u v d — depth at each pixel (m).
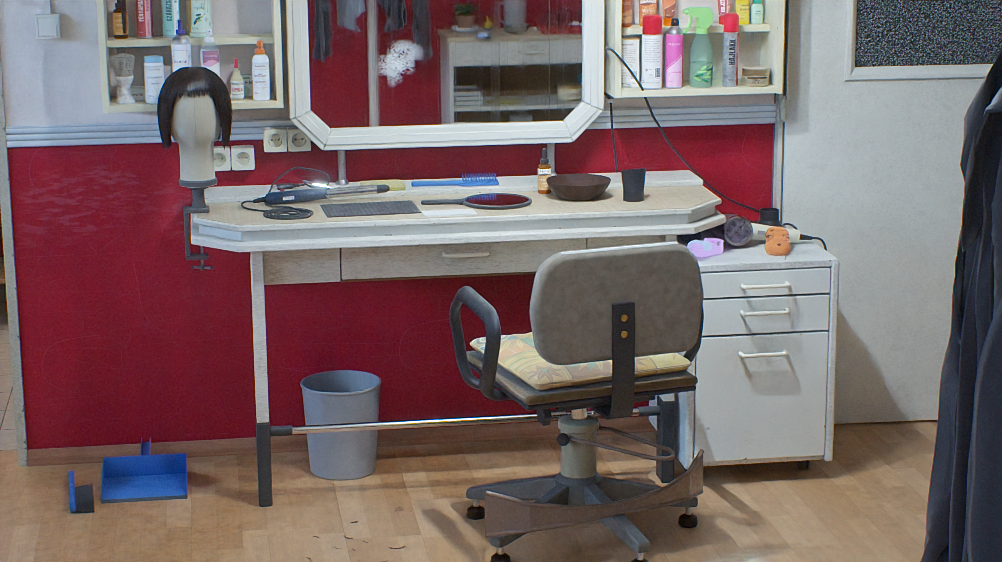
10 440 5.833
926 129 5.727
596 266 4.623
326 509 5.245
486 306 4.756
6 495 5.368
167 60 5.415
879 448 5.709
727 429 5.356
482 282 5.701
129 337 5.578
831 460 5.424
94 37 5.370
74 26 5.355
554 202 5.309
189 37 5.351
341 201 5.342
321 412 5.418
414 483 5.441
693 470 5.024
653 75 5.467
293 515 5.202
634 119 5.646
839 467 5.548
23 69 5.360
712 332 5.284
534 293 4.600
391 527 5.111
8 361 6.663
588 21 5.455
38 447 5.611
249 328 5.625
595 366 4.781
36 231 5.468
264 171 5.527
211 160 5.174
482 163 5.619
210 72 5.121
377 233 5.122
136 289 5.549
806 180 5.720
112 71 5.398
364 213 5.163
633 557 4.897
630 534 4.804
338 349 5.681
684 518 5.094
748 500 5.291
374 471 5.541
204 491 5.389
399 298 5.673
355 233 5.113
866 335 5.854
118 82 5.268
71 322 5.542
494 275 5.285
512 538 4.844
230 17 5.414
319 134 5.407
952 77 5.690
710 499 5.301
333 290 5.638
